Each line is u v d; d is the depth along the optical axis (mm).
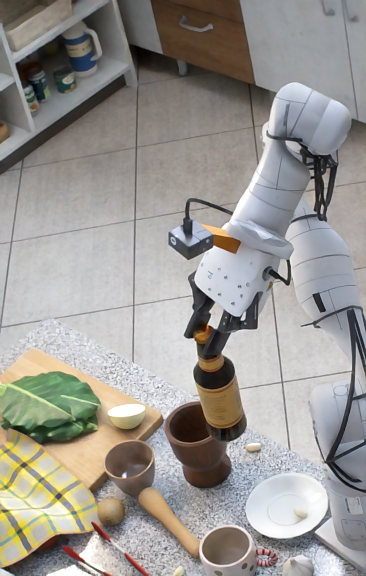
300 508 2088
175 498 2171
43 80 4432
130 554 2098
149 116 4501
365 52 3807
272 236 1603
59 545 2136
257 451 2219
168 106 4528
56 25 4285
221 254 1675
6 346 3723
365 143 4165
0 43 4117
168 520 2102
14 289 3911
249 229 1593
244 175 4143
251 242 1597
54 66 4676
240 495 2153
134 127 4464
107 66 4606
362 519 1949
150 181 4207
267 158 1608
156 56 4806
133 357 3599
